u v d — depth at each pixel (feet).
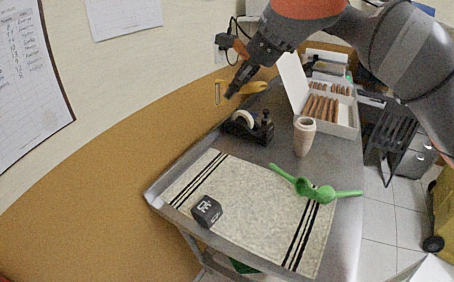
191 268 3.121
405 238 3.509
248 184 1.922
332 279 1.085
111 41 1.066
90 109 1.084
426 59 0.475
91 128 1.126
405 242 3.419
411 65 0.534
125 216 1.576
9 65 0.471
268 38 1.042
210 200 1.533
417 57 0.499
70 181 1.021
